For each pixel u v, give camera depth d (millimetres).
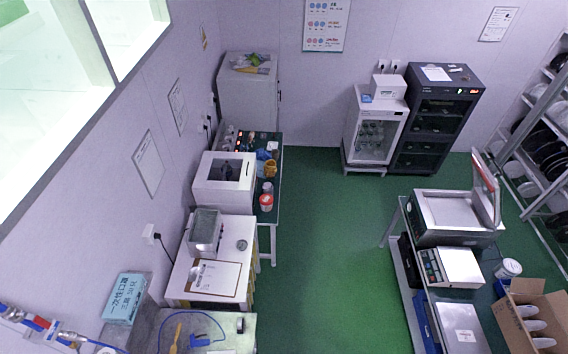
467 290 1920
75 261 1063
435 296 1891
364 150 3608
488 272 2007
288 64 3234
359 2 2759
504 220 3220
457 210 2127
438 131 3246
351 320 2492
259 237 3044
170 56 1819
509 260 1934
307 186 3538
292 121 3788
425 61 3136
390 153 3359
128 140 1381
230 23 2951
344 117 3705
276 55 3055
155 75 1628
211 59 2746
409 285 2505
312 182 3584
